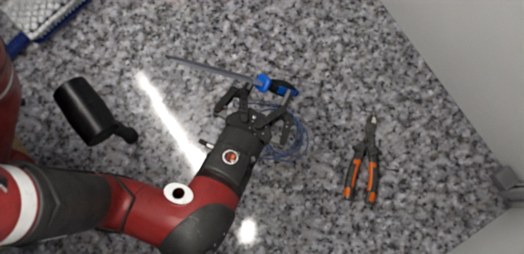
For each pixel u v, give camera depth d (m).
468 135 1.193
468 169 1.184
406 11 1.147
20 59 1.219
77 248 1.166
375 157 1.168
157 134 1.196
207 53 1.219
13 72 0.798
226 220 0.833
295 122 1.193
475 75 1.048
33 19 1.145
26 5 1.145
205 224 0.806
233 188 0.848
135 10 1.233
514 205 1.145
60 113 1.203
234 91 0.952
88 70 1.216
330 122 1.198
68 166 1.188
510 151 1.108
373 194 1.150
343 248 1.163
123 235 1.169
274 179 1.183
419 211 1.173
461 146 1.190
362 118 1.199
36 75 1.215
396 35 1.223
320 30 1.225
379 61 1.216
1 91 0.743
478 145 1.191
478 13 0.911
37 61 1.219
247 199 1.177
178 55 1.219
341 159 1.188
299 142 1.189
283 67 1.215
